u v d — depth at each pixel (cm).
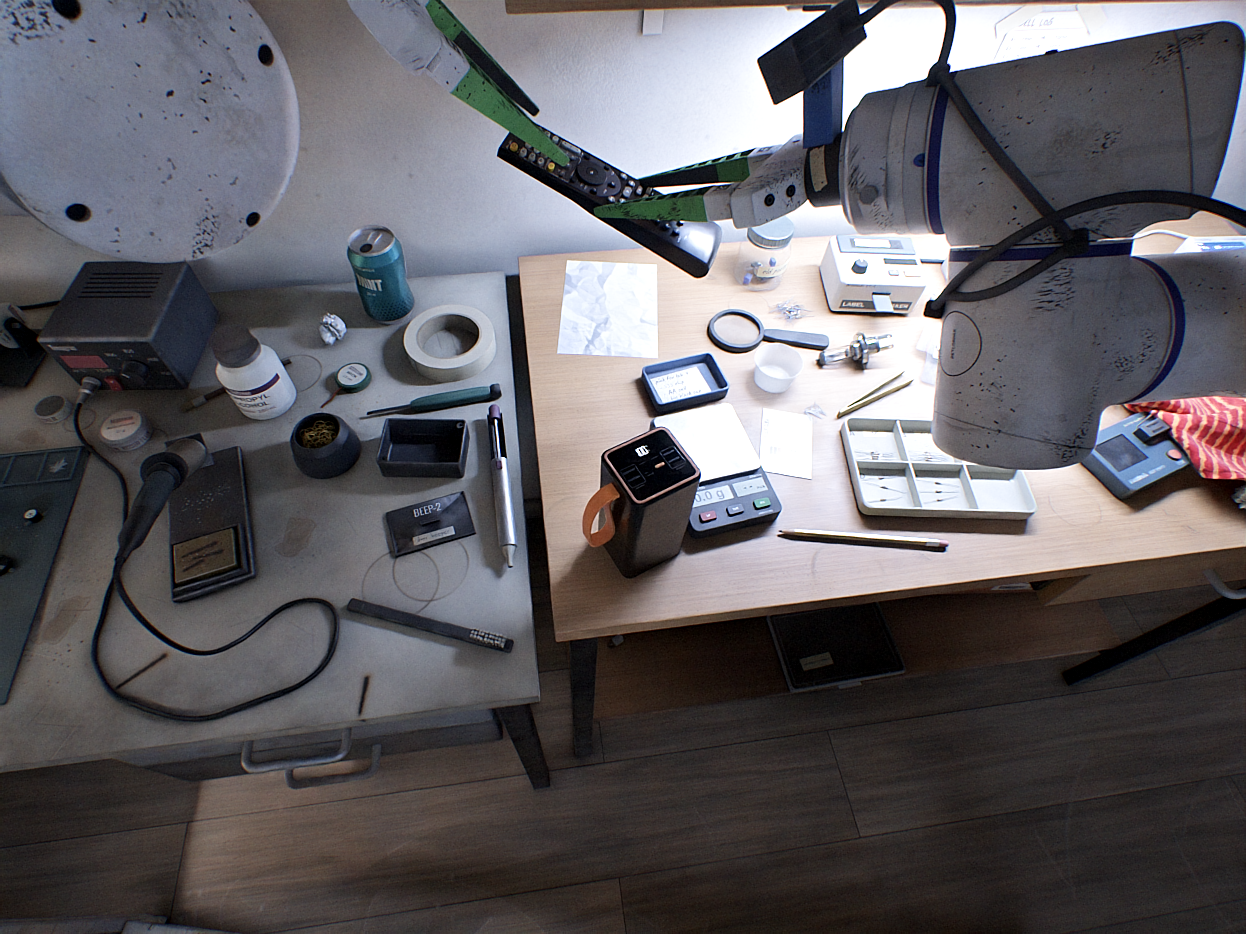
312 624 62.7
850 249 83.7
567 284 87.7
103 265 76.9
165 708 58.0
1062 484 71.6
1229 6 77.0
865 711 131.2
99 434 72.2
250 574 64.1
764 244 82.1
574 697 86.8
